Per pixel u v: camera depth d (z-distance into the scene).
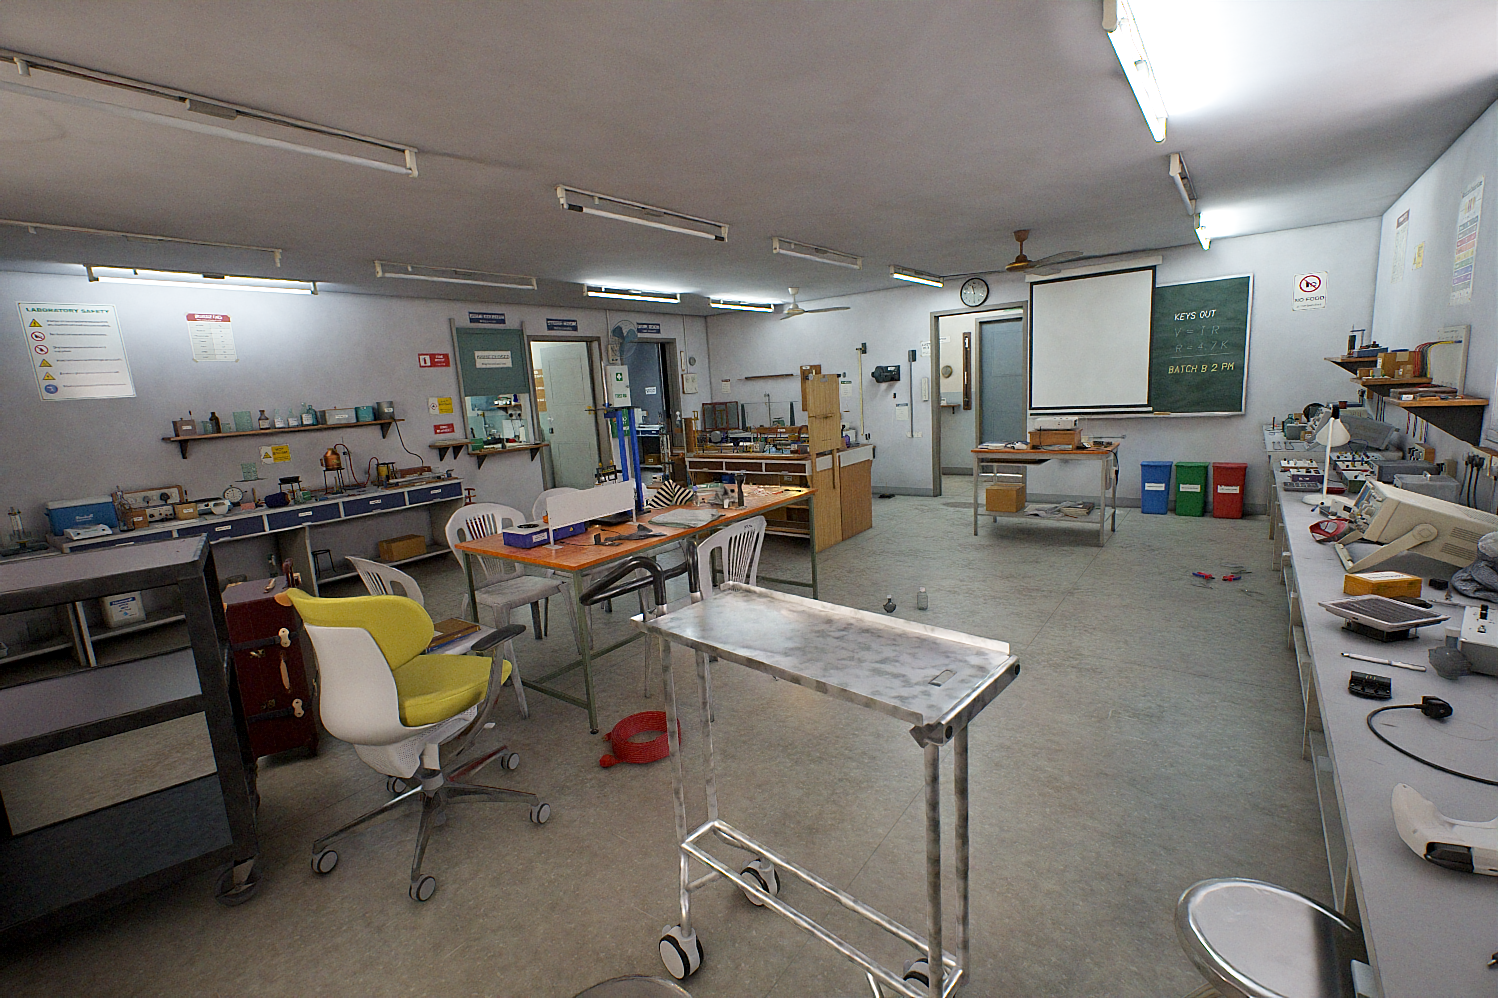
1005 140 2.847
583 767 2.583
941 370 8.981
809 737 2.695
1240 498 5.714
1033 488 6.982
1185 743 2.486
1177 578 4.328
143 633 4.561
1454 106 2.783
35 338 4.148
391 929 1.845
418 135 2.394
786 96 2.264
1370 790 1.072
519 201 3.279
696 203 3.519
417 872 1.924
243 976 1.722
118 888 1.793
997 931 1.711
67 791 2.648
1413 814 0.936
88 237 3.425
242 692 2.614
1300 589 1.982
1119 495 6.505
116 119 2.115
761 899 1.522
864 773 2.427
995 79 2.236
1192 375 5.969
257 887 1.998
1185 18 1.911
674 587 4.832
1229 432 5.891
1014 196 3.799
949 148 2.903
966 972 1.304
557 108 2.243
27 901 1.769
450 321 6.277
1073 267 6.403
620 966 1.679
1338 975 1.013
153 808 2.158
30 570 1.863
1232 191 4.012
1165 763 2.371
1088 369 6.357
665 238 4.296
